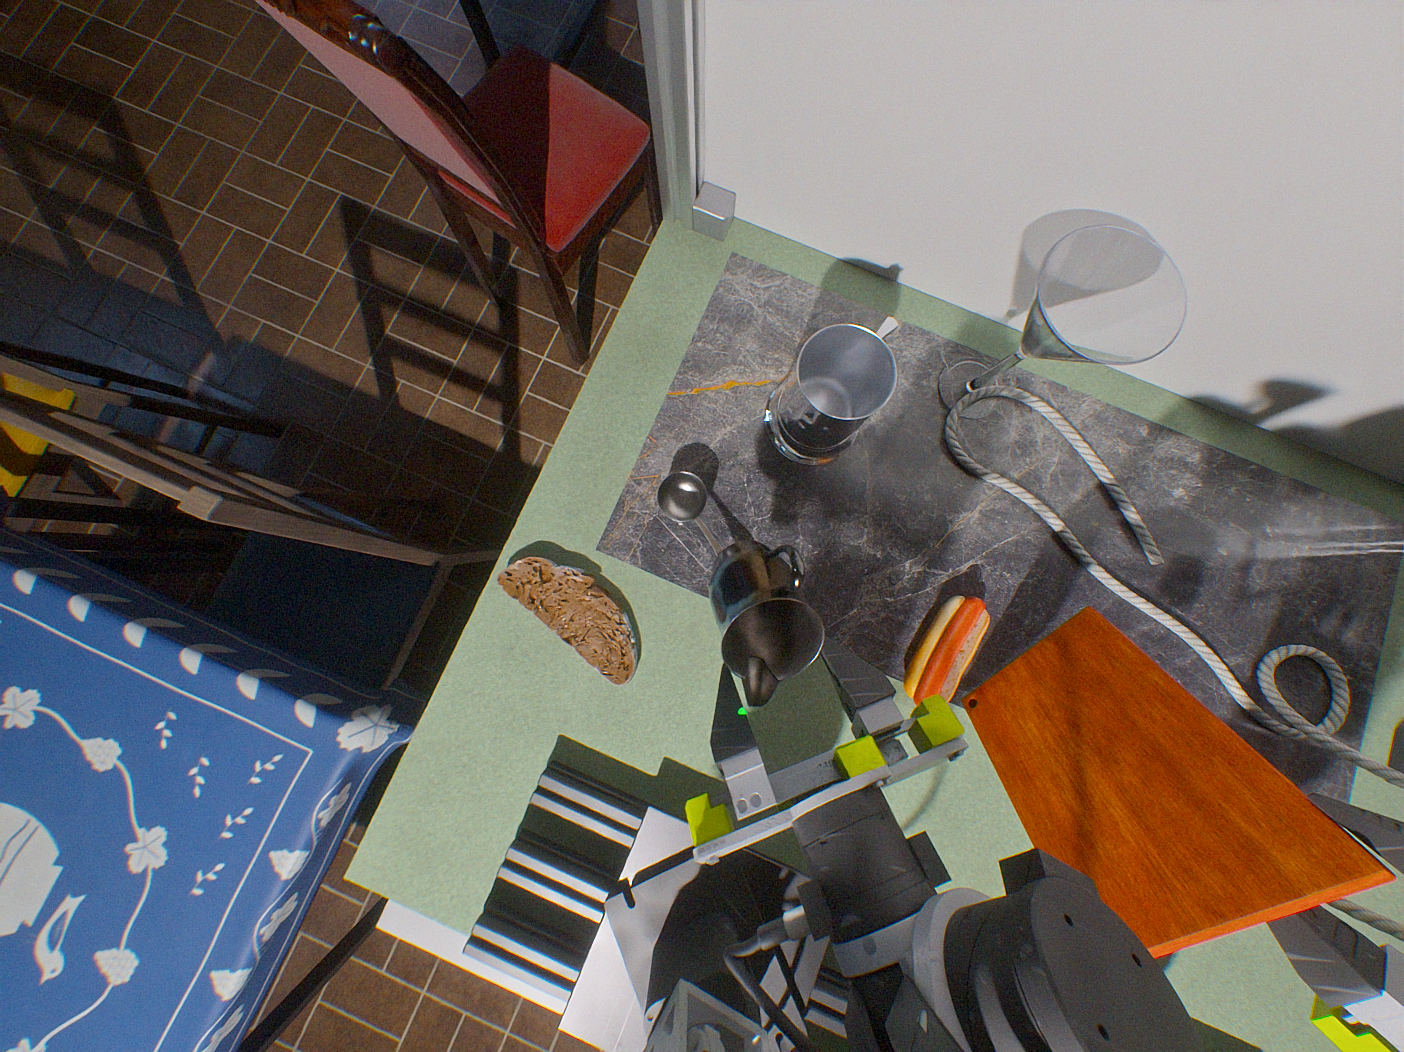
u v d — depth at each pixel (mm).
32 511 862
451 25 1585
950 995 151
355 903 1227
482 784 437
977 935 153
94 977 540
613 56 1580
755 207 493
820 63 339
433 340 1436
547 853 419
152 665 585
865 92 345
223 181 1493
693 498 474
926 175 385
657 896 386
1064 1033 121
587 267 1477
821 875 206
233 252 1462
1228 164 299
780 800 230
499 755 441
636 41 1590
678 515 468
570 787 410
